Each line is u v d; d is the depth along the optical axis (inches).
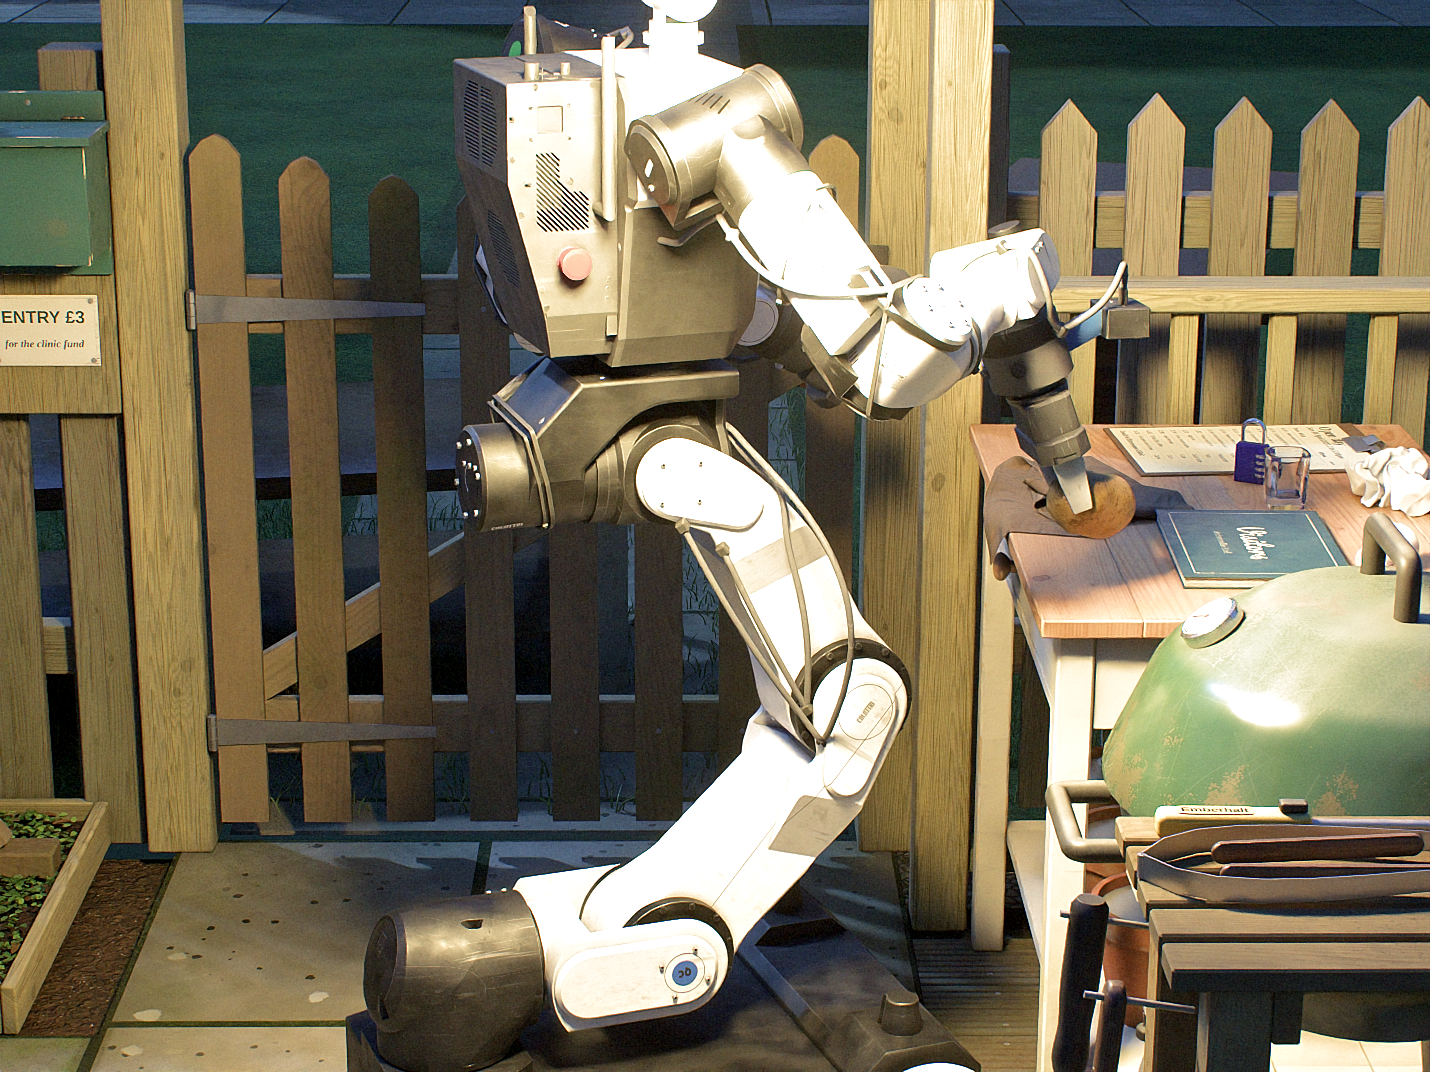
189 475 159.77
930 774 153.65
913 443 159.73
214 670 166.43
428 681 163.40
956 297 108.04
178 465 159.60
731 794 128.73
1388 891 83.48
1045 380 116.40
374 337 157.66
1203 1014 81.13
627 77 113.70
